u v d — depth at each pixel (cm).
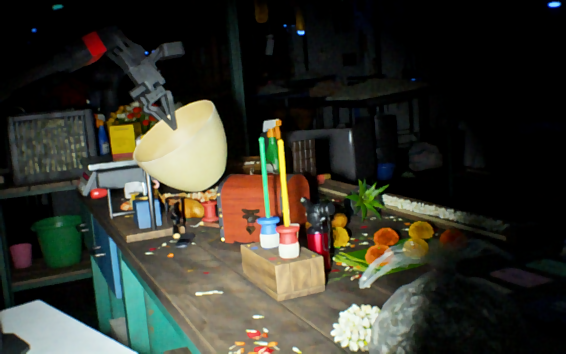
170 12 1371.9
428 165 675.6
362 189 156.3
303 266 106.6
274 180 142.7
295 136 449.4
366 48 866.6
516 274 108.8
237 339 91.5
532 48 900.9
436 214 150.0
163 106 127.9
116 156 239.1
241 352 86.4
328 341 88.2
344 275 115.0
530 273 108.7
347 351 84.8
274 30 1295.3
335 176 442.8
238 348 88.3
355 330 83.9
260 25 1282.2
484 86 953.6
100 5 1106.2
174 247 147.7
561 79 523.9
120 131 237.8
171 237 158.0
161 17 1437.1
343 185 199.2
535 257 118.0
